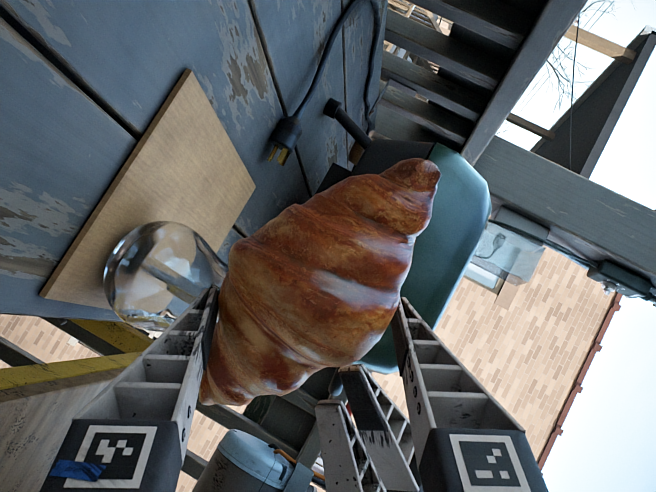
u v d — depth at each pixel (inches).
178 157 14.61
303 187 31.21
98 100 11.15
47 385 15.36
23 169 9.80
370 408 8.55
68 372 17.31
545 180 46.97
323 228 6.82
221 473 19.09
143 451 5.21
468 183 24.85
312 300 6.63
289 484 19.15
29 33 8.60
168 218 15.93
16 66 8.56
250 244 7.14
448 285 24.72
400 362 7.25
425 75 38.32
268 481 18.89
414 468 9.52
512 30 28.11
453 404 6.29
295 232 6.88
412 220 6.87
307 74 21.88
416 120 43.72
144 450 5.22
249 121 18.58
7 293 11.13
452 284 24.85
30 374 15.62
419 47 33.78
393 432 9.01
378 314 6.97
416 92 39.37
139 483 4.93
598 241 45.80
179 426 5.67
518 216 47.68
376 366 24.16
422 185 6.82
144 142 12.72
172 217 16.15
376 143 26.16
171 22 11.69
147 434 5.38
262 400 50.75
